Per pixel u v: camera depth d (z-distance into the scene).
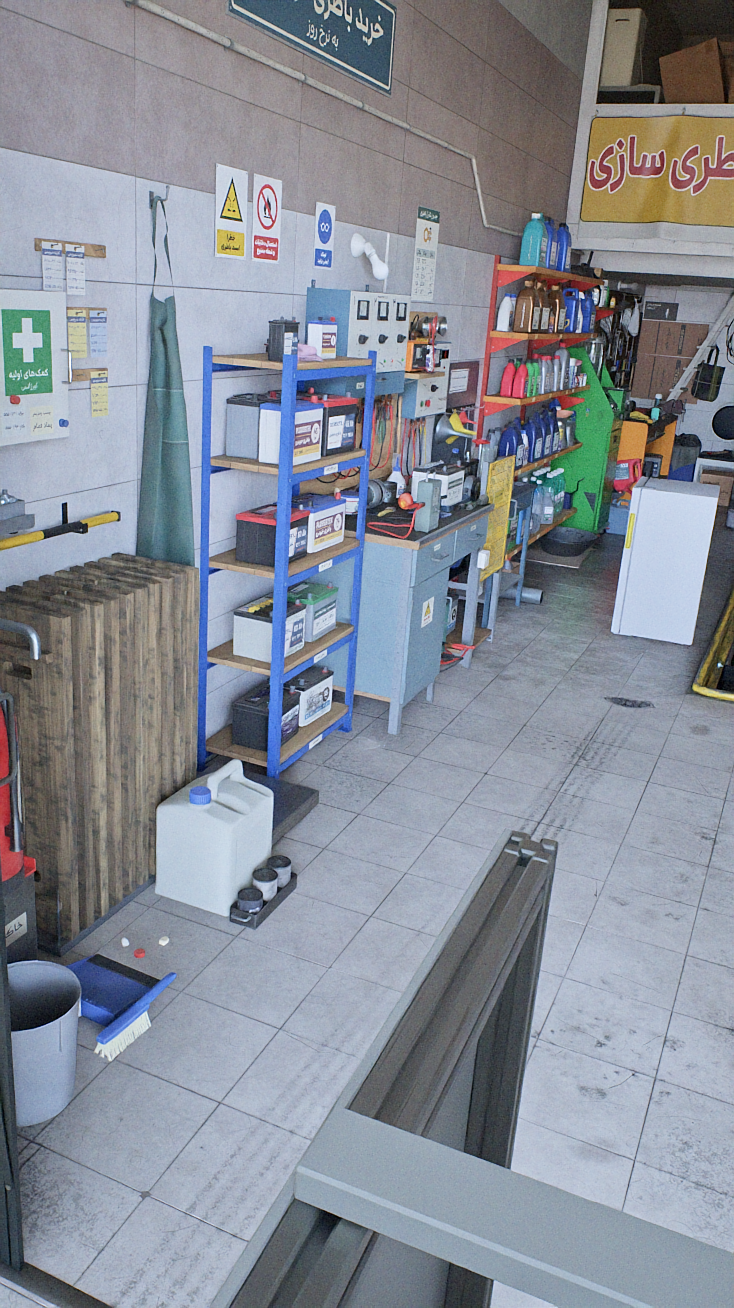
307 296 3.972
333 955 2.871
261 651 3.723
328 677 4.202
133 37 2.803
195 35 3.045
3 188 2.486
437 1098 0.446
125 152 2.863
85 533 2.908
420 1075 0.446
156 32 2.884
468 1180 0.375
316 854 3.382
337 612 4.306
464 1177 0.376
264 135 3.490
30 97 2.509
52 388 2.602
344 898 3.147
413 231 4.801
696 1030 2.676
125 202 2.904
